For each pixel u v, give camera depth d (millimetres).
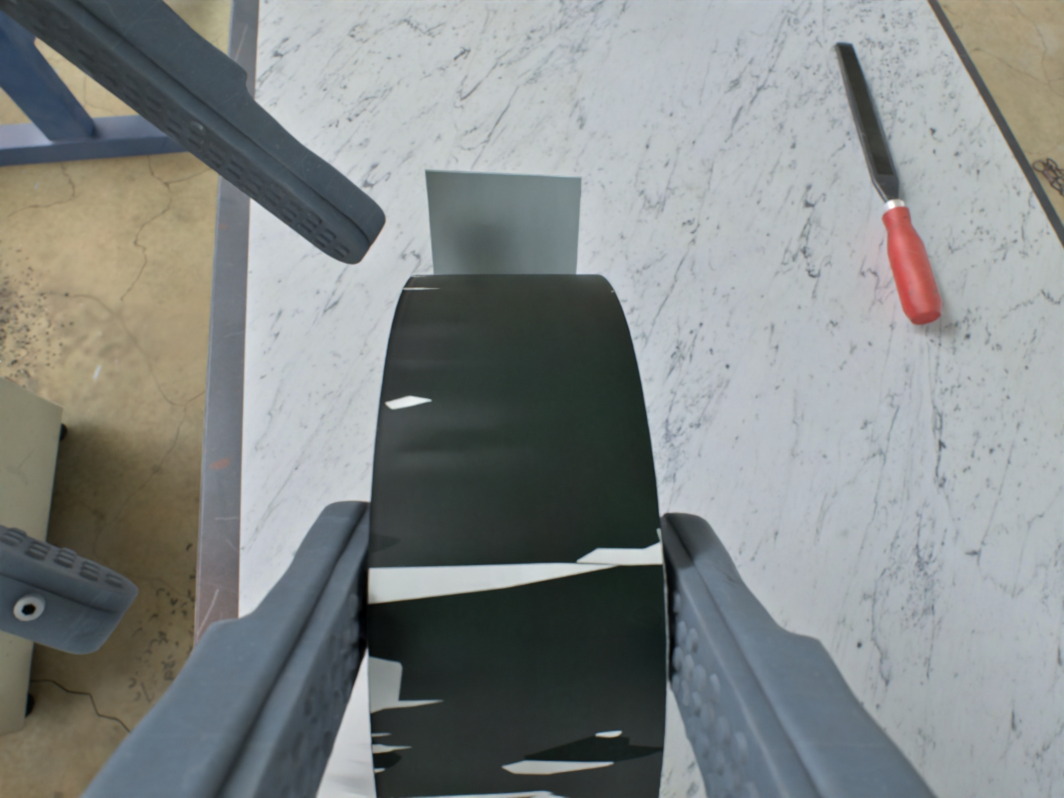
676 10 547
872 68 539
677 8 548
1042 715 347
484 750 82
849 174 490
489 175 154
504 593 81
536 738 82
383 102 480
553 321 104
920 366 428
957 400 420
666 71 516
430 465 86
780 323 432
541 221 162
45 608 89
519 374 94
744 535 374
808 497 386
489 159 466
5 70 1204
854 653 353
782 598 362
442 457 86
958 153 509
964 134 518
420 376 93
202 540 349
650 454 88
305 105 473
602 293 114
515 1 535
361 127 469
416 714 80
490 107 486
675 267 443
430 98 485
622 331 102
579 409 91
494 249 166
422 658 80
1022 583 376
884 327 438
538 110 489
